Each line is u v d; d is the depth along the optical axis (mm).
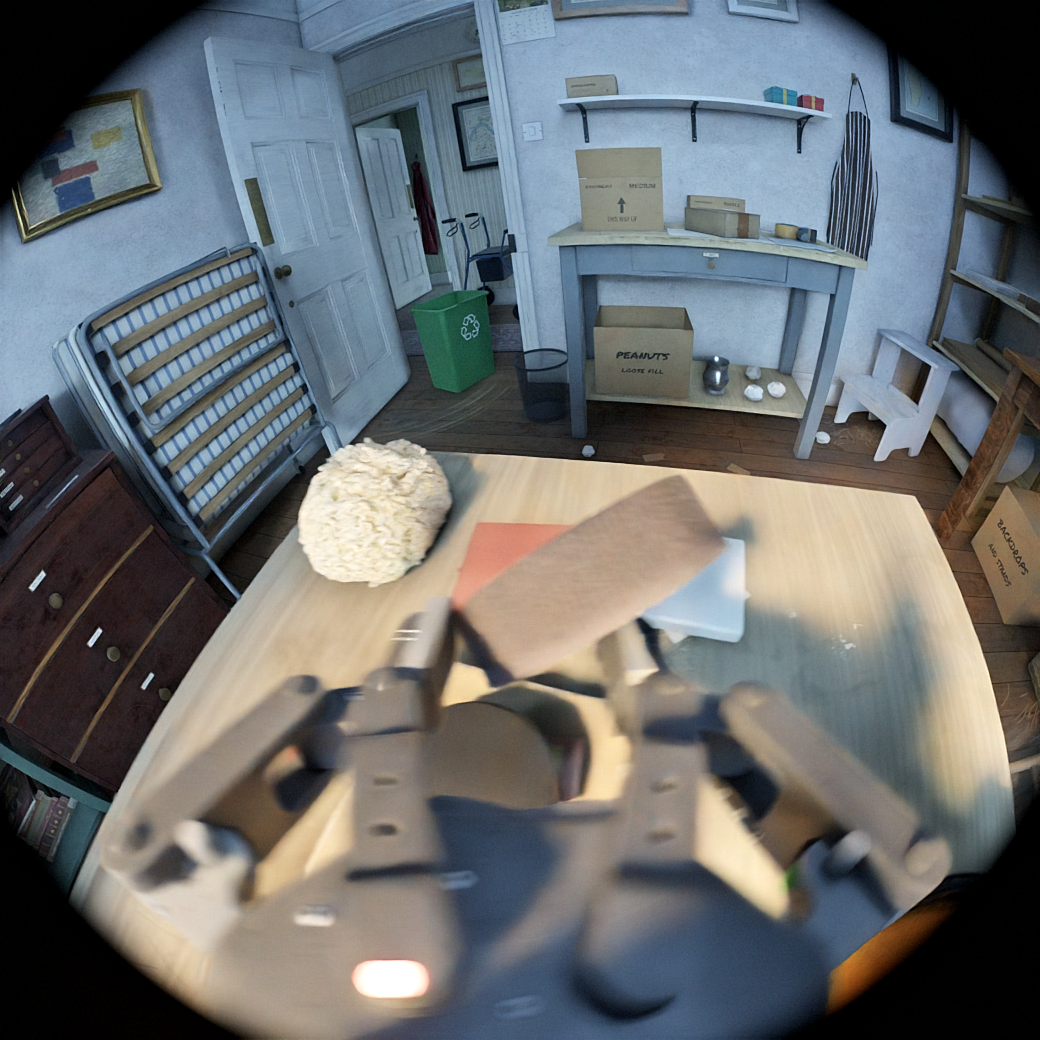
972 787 122
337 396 1931
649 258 1249
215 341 1061
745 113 1102
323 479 315
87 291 810
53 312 713
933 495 1267
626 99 1107
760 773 74
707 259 1187
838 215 1220
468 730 171
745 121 1128
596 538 98
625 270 1304
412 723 72
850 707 191
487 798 147
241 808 53
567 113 1326
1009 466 1019
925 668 191
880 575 254
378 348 2213
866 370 1655
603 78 1077
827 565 272
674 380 1622
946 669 184
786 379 1721
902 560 258
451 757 162
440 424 2089
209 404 1073
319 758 77
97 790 681
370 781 53
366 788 51
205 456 1100
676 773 54
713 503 339
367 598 310
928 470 1380
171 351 907
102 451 766
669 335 1500
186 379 976
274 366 1321
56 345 686
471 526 356
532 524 329
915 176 942
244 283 1097
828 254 986
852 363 1666
